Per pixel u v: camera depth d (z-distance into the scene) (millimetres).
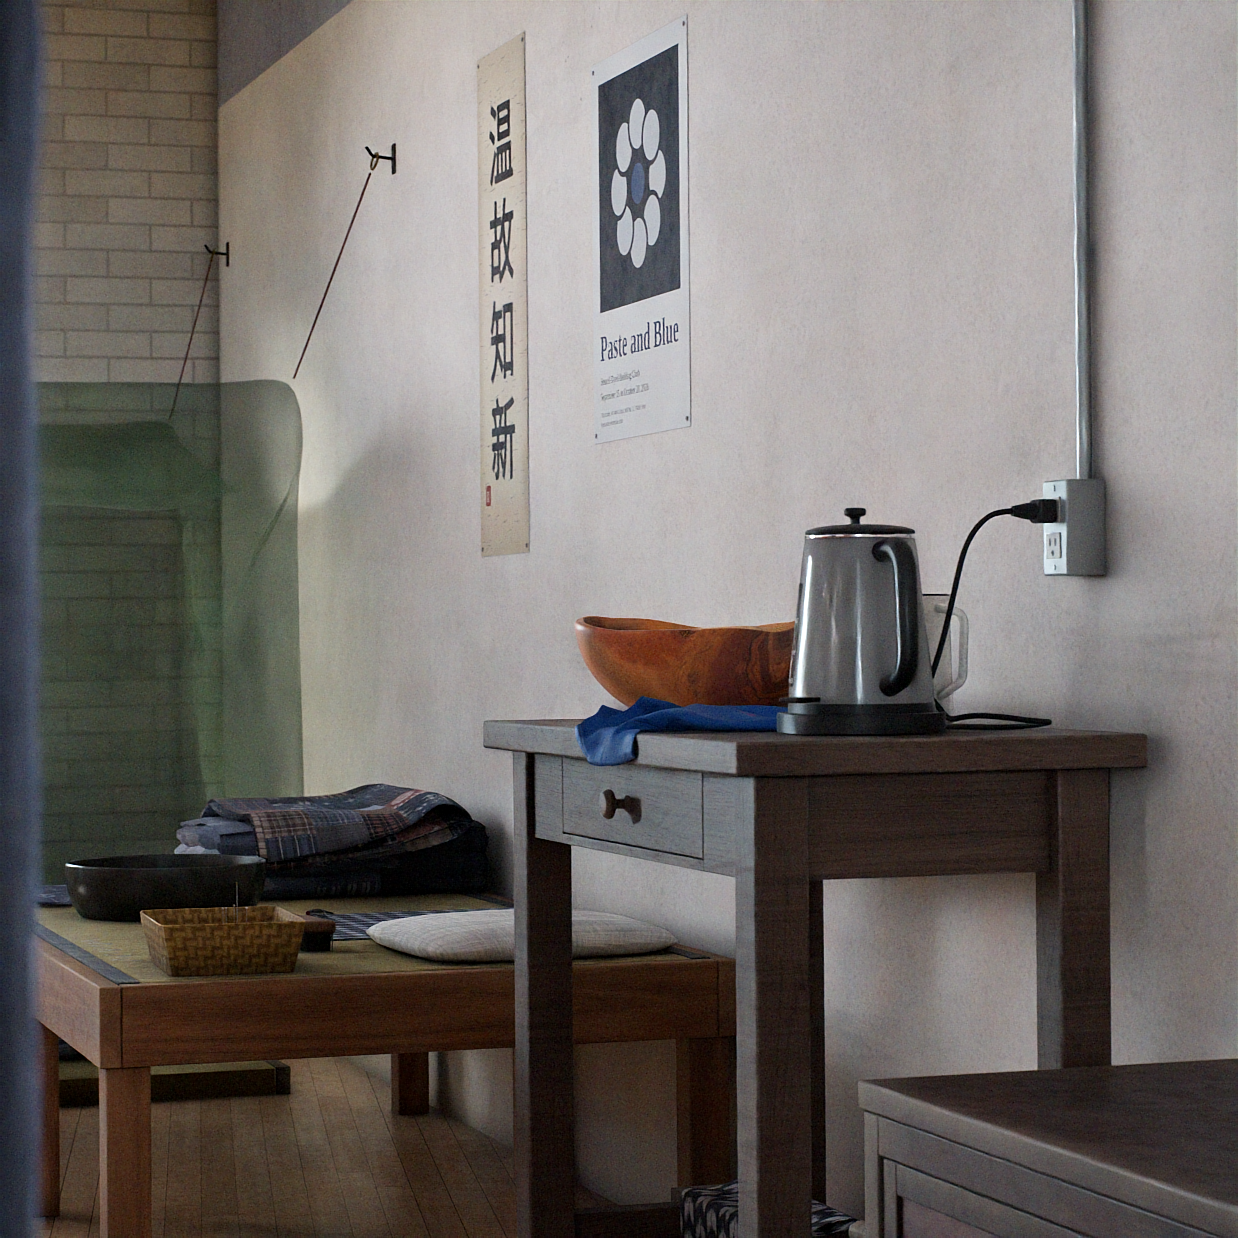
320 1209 5057
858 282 4115
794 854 3237
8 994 906
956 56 3823
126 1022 4221
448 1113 6040
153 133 8012
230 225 7919
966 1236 2787
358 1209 5054
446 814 5623
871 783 3286
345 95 6763
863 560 3359
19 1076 883
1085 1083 2947
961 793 3318
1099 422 3477
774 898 3229
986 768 3273
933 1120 2821
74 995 4408
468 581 5881
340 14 6801
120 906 5139
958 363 3824
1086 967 3340
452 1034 4363
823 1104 4106
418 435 6213
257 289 7621
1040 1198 2627
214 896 5157
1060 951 3332
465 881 5658
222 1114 6069
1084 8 3482
